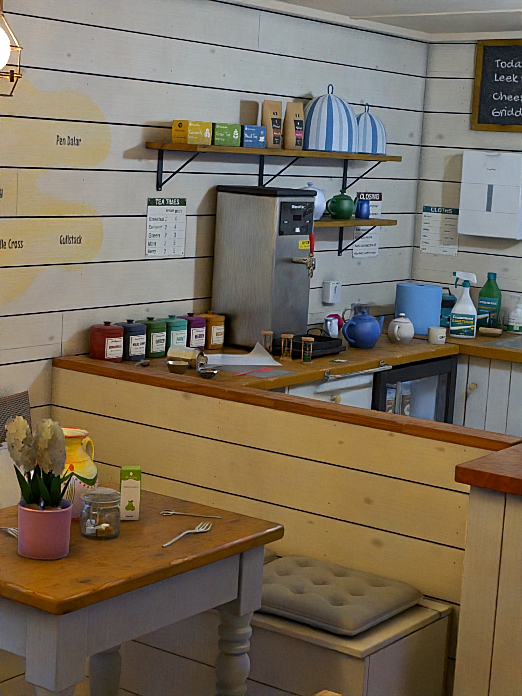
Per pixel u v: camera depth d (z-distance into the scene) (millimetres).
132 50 4509
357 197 5512
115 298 4604
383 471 3711
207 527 3129
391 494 3703
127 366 4300
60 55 4243
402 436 3667
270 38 5125
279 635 3400
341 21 5447
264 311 4858
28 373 4313
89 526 3028
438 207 6136
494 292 5831
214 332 4876
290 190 4843
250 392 3974
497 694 3231
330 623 3327
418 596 3569
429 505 3638
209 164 4924
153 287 4760
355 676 3279
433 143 6126
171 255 4817
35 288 4288
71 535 3003
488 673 3240
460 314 5592
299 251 4940
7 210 4147
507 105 5892
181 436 4111
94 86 4384
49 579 2698
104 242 4522
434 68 6091
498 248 5986
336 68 5518
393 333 5274
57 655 2650
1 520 3087
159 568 2823
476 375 5429
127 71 4503
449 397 5383
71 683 2693
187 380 4112
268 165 5222
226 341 4967
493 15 5288
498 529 3192
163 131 4692
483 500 3208
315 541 3861
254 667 3454
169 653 3616
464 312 5588
